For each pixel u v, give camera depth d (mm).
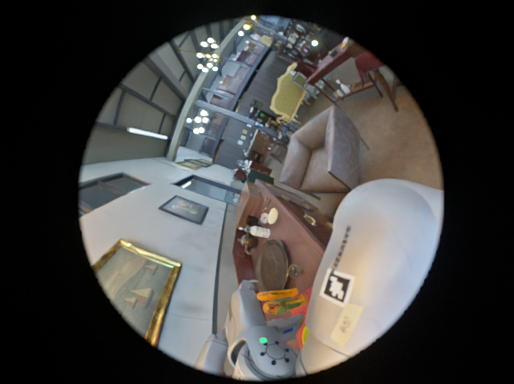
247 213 954
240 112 4511
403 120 503
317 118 847
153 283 312
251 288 167
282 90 2095
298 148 1178
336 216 69
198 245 699
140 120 1179
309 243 362
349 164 678
